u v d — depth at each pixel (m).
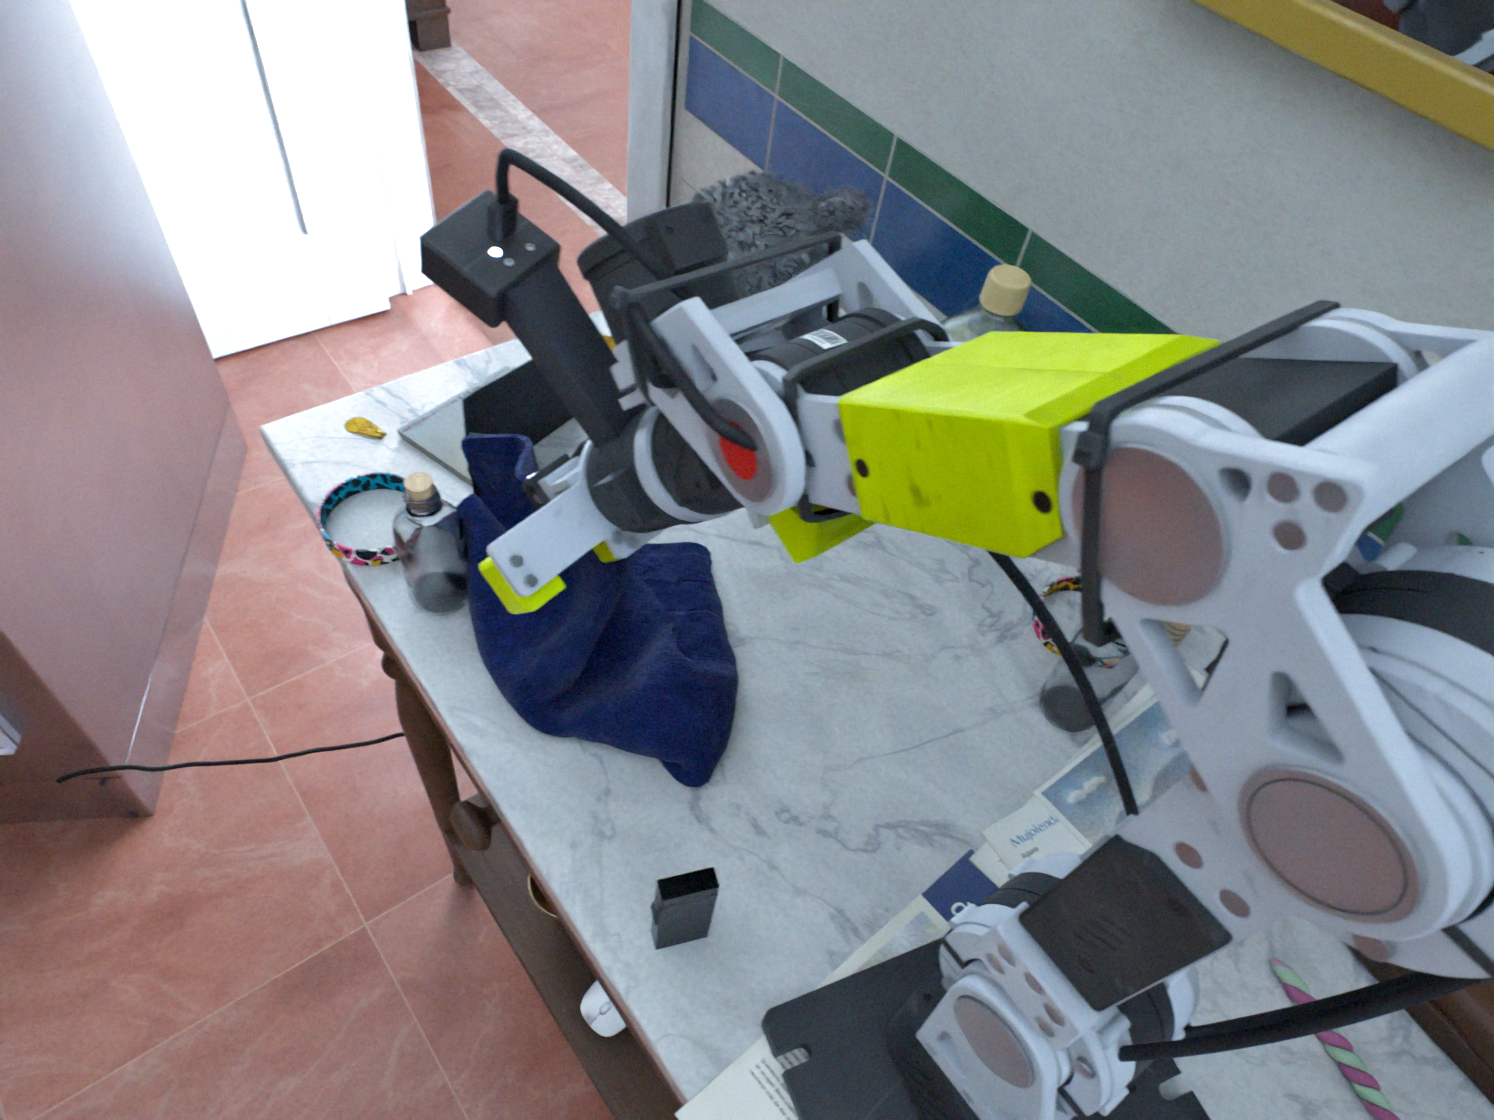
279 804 1.349
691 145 0.960
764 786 0.565
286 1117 1.125
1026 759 0.595
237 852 1.302
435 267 0.411
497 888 1.132
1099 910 0.290
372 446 0.691
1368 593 0.214
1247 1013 0.516
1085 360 0.260
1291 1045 0.508
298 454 0.679
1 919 1.220
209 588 1.538
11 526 1.008
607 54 2.802
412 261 2.009
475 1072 1.175
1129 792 0.407
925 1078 0.438
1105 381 0.242
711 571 0.639
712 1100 0.461
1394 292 0.519
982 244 0.724
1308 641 0.187
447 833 1.165
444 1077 1.168
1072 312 0.686
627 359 0.366
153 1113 1.113
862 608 0.652
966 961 0.380
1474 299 0.492
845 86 0.768
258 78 1.576
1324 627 0.186
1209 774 0.222
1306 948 0.542
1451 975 0.207
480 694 0.580
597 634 0.565
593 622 0.559
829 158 0.814
